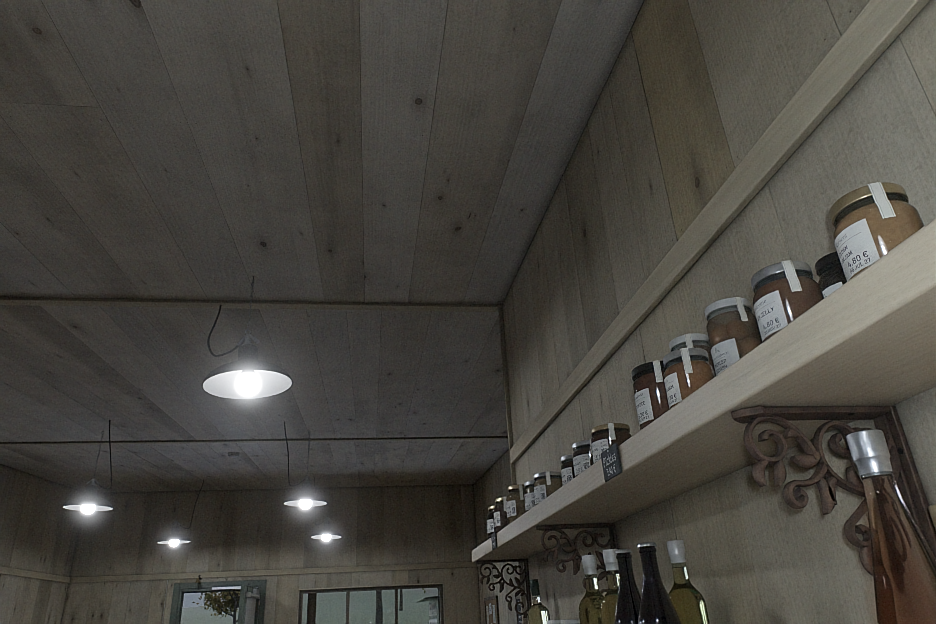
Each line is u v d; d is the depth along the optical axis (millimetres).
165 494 8648
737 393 763
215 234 2533
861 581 856
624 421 1677
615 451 1130
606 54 1745
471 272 2939
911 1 765
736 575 1153
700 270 1296
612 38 1694
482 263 2861
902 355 638
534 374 2622
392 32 1645
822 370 668
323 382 4402
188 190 2249
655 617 1079
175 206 2338
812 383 706
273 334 3543
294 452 6589
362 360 4011
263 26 1610
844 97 901
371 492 9024
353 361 4021
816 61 959
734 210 1146
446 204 2403
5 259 2642
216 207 2356
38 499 7299
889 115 821
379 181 2249
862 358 641
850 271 617
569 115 1970
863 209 613
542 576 2455
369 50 1697
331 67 1747
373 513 8908
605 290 1828
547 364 2428
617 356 1732
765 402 764
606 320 1817
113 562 8218
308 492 5356
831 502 750
